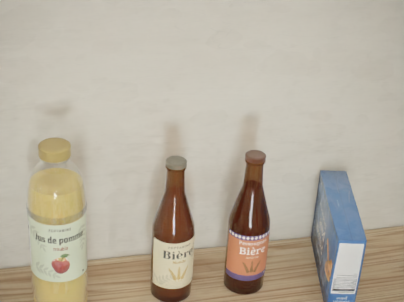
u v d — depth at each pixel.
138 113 1.242
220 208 1.359
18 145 1.221
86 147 1.249
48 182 1.150
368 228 1.454
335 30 1.252
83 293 1.223
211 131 1.286
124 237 1.342
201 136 1.286
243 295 1.287
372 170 1.395
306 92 1.292
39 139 1.224
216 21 1.200
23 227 1.290
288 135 1.322
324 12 1.233
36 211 1.137
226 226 1.379
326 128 1.333
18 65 1.162
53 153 1.106
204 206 1.350
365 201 1.424
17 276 1.299
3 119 1.195
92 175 1.274
